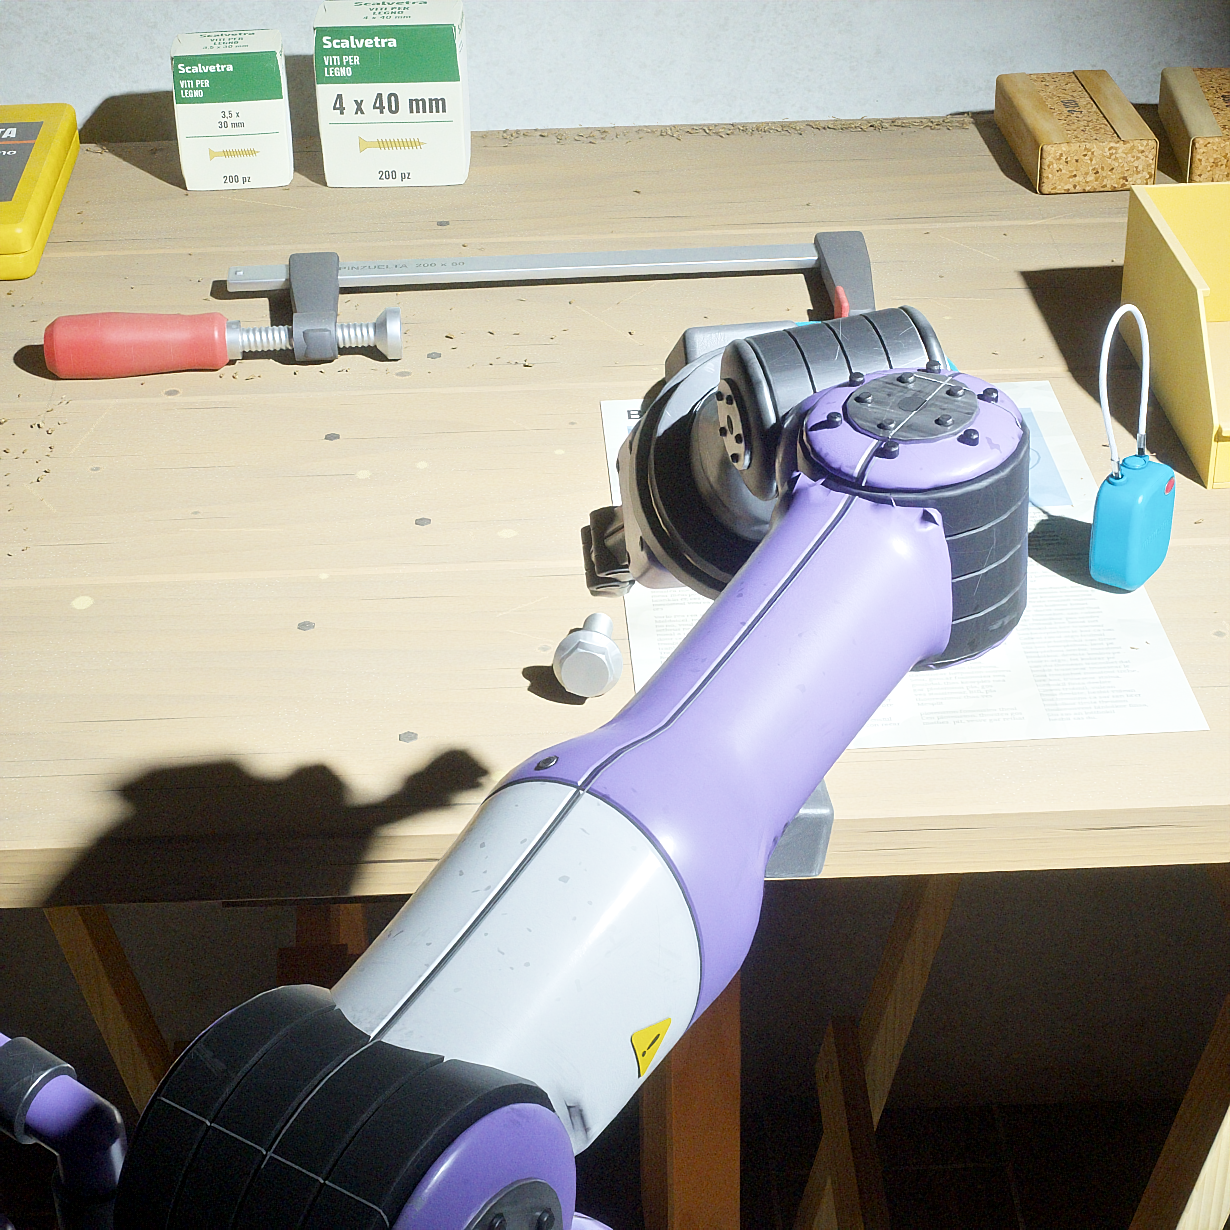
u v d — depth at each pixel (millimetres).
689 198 1419
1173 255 1153
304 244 1375
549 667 1007
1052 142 1398
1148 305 1201
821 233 1333
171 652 1023
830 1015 1915
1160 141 1478
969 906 1866
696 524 657
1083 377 1217
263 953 1866
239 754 960
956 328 1267
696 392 662
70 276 1345
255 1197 411
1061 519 1098
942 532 523
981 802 923
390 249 1366
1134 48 1541
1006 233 1365
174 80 1409
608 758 472
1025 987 1906
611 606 1046
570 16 1519
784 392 575
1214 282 1249
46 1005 1882
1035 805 922
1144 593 1044
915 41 1534
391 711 983
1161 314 1179
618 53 1532
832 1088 1715
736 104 1551
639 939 454
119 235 1391
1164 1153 1161
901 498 524
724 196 1420
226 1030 432
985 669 998
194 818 925
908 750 953
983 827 924
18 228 1327
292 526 1109
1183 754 947
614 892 455
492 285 1323
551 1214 431
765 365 578
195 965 1869
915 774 939
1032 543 1081
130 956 1862
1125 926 1881
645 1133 1807
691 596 1050
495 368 1239
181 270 1349
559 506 1119
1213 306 1255
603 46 1529
